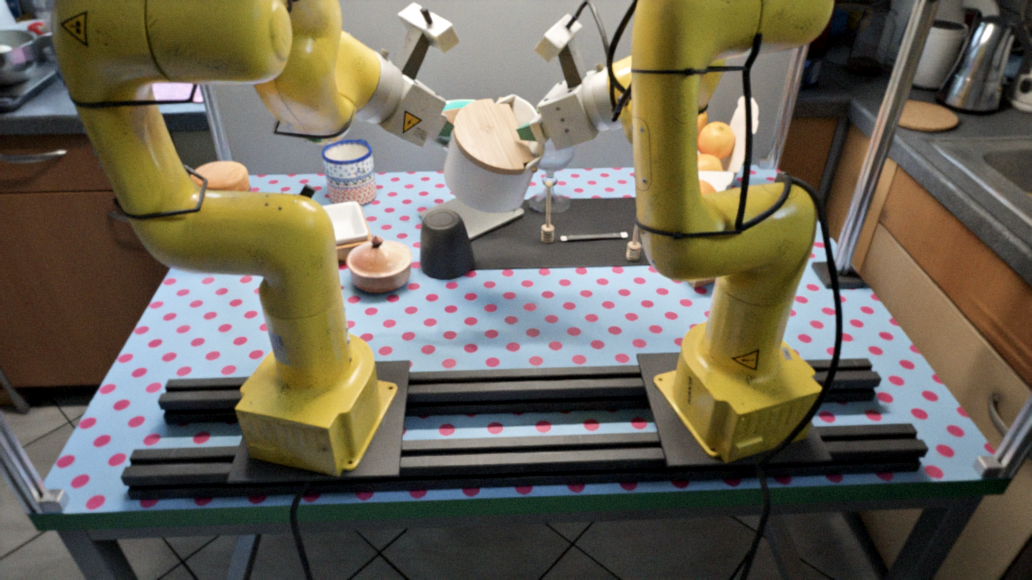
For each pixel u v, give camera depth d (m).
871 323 1.016
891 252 1.389
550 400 0.870
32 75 1.542
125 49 0.506
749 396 0.730
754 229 0.635
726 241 0.628
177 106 1.456
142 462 0.769
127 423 0.860
